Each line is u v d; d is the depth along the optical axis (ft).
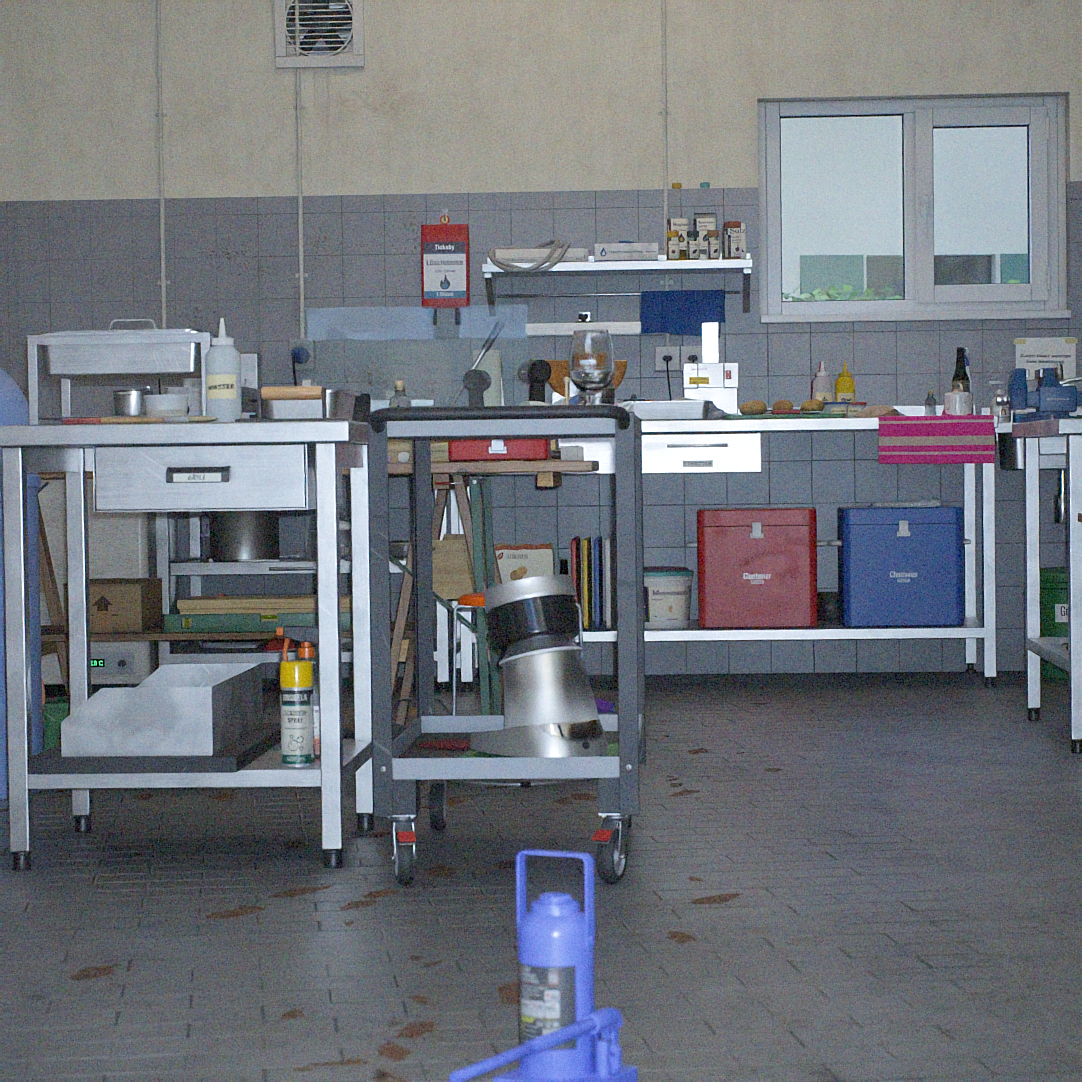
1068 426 22.437
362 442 17.299
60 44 31.725
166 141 31.699
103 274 31.788
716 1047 11.504
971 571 31.112
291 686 16.845
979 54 31.190
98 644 29.629
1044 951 13.626
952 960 13.414
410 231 31.589
